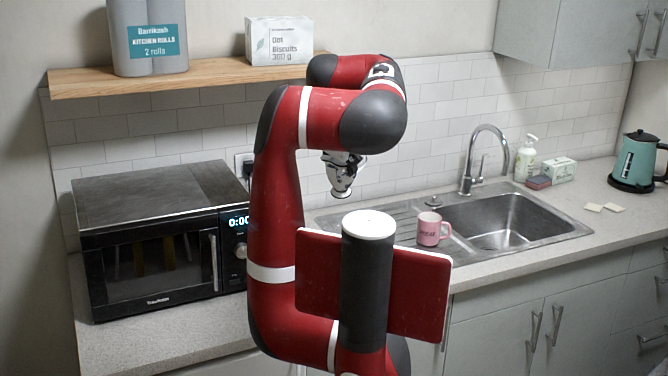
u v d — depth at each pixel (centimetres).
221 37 184.8
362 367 95.8
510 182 249.6
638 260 222.6
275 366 164.1
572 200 236.1
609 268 216.7
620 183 246.5
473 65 228.6
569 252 199.1
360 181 227.1
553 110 255.7
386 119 93.5
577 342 226.4
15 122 169.4
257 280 106.5
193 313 163.7
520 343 211.3
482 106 238.3
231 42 186.7
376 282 89.8
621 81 266.6
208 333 156.1
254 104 196.9
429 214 203.6
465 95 232.5
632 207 231.7
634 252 219.5
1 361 194.9
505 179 253.3
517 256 195.8
